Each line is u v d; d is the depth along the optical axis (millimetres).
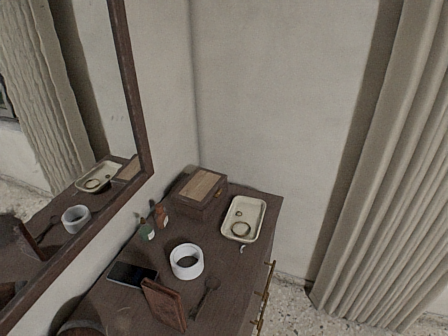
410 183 892
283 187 1294
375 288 1234
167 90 979
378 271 1168
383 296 1272
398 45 725
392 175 905
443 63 669
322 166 1151
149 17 791
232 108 1162
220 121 1222
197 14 990
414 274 1113
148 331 676
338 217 1268
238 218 991
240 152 1276
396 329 1398
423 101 739
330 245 1272
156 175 1034
